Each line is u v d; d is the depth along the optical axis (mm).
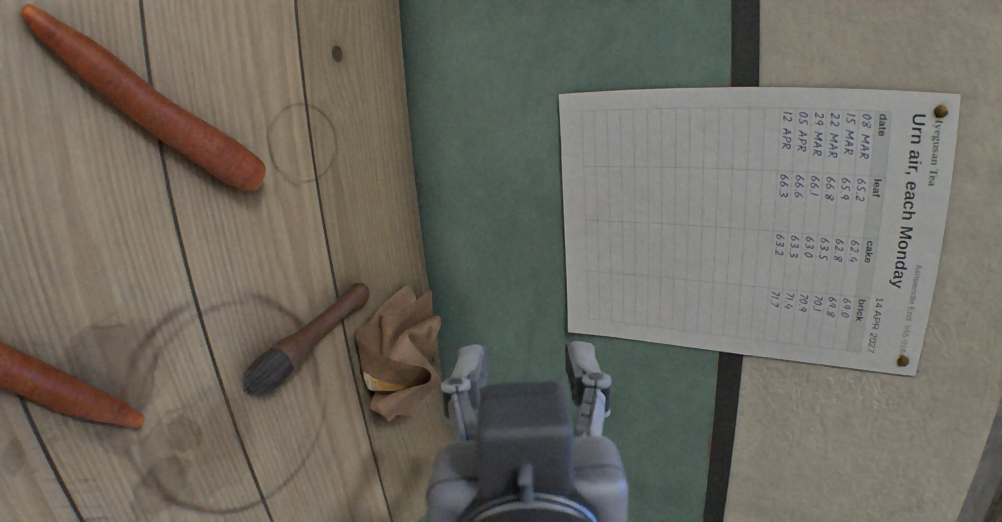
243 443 341
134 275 260
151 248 268
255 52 312
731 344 413
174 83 264
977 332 329
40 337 212
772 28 323
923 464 377
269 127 334
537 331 491
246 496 344
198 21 269
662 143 381
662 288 423
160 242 273
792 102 333
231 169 289
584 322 463
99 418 234
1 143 182
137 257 260
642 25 357
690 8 339
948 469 369
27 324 205
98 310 241
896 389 369
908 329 350
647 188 399
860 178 331
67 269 223
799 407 408
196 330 302
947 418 358
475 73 426
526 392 131
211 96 289
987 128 285
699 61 350
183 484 297
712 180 376
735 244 385
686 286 413
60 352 222
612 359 467
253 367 330
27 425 206
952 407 353
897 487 393
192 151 268
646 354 451
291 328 375
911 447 377
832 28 307
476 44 416
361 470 458
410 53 445
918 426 370
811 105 329
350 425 442
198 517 307
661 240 409
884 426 382
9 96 181
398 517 512
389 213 461
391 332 456
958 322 333
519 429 115
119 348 255
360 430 454
